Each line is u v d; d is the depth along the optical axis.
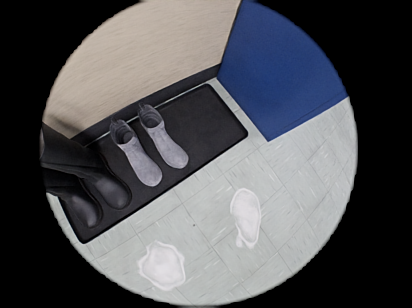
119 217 0.542
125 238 0.527
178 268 0.520
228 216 0.601
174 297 0.480
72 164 0.362
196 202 0.601
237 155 0.682
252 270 0.547
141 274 0.493
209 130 0.694
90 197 0.528
